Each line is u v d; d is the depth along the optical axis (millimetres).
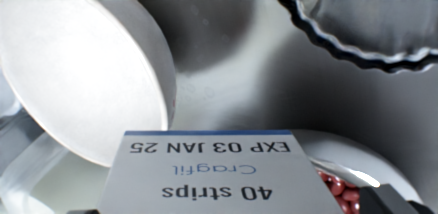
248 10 232
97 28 281
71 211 103
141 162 139
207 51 262
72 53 291
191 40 263
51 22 273
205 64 269
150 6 261
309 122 259
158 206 113
